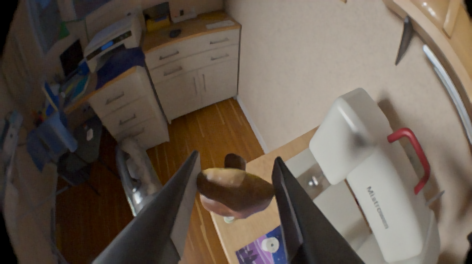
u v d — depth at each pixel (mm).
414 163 232
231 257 307
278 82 853
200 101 1382
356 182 184
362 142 160
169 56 909
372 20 268
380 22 246
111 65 660
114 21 804
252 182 79
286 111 864
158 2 931
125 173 680
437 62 81
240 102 1540
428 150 183
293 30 604
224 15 1111
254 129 1390
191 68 1103
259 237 336
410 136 112
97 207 879
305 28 536
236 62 1266
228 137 1369
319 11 438
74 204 807
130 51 716
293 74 711
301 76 662
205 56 1090
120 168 787
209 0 1138
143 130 1011
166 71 1009
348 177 200
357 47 356
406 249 86
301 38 578
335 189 333
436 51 83
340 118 188
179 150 1268
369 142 152
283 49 717
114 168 1102
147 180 810
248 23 941
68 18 447
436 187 147
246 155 1287
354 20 327
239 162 105
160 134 1160
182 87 1180
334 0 360
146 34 966
